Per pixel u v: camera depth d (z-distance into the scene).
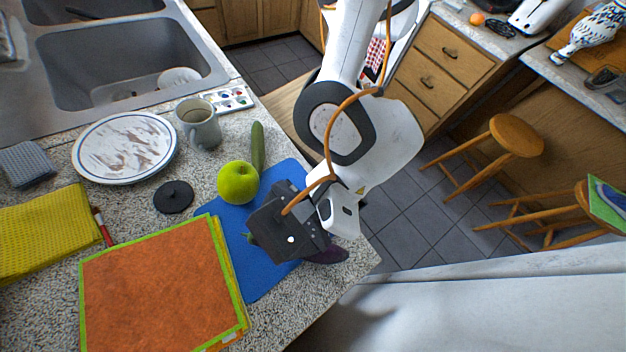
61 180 0.449
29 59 0.574
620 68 1.031
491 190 1.843
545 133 1.522
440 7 1.215
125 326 0.350
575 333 0.198
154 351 0.342
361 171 0.289
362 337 0.461
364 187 0.305
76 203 0.426
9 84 0.529
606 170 1.370
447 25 1.250
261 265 0.433
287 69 2.145
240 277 0.417
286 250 0.234
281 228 0.245
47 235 0.395
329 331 0.625
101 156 0.473
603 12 0.915
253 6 1.861
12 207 0.403
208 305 0.382
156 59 0.839
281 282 0.428
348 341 0.488
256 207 0.487
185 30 0.739
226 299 0.390
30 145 0.453
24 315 0.345
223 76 0.665
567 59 1.071
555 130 1.475
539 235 1.705
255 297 0.405
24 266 0.365
